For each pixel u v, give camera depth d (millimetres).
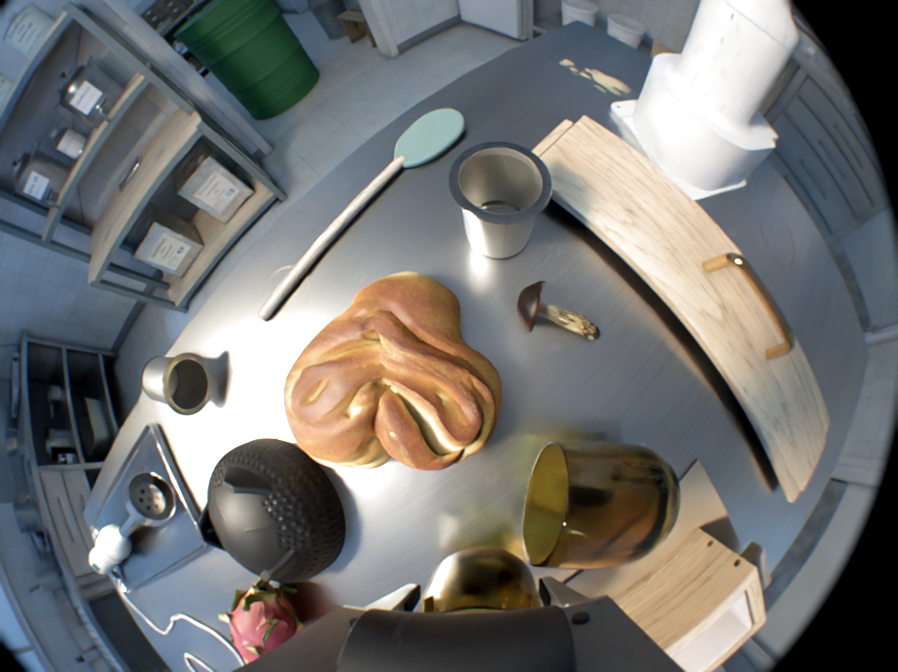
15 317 817
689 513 135
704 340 145
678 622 69
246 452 211
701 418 151
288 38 1218
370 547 204
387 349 183
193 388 276
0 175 394
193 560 249
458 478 199
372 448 183
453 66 1327
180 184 1070
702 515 129
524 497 183
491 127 242
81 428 1287
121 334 1652
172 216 1285
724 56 64
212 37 924
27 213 638
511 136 235
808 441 80
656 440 162
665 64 129
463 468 200
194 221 1489
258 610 166
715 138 116
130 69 639
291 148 1500
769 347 119
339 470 223
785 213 131
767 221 142
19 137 390
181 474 270
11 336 829
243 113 1774
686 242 157
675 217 162
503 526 183
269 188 1299
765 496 104
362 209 260
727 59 63
